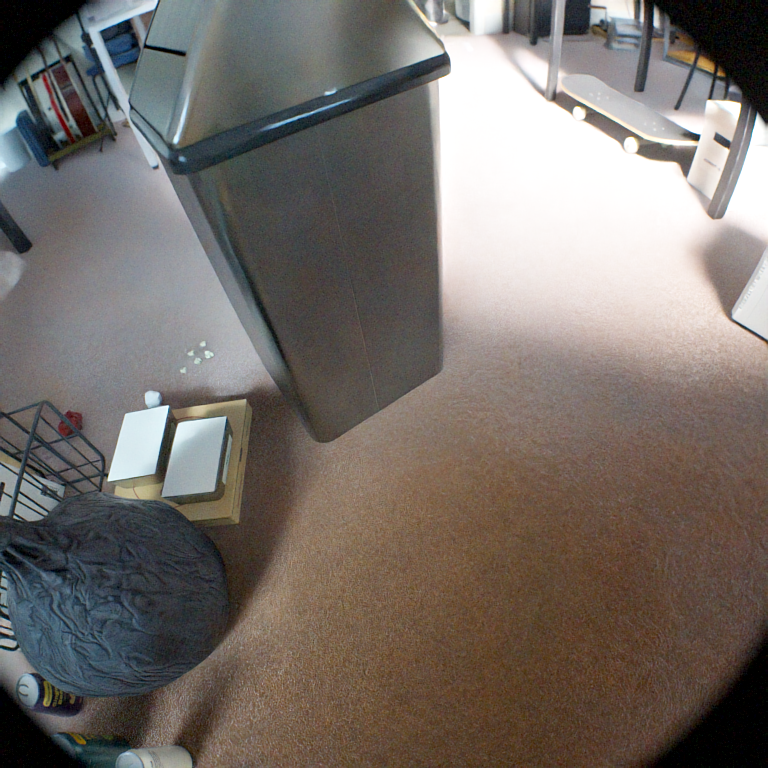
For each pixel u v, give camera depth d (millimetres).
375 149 483
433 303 731
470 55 2449
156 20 457
